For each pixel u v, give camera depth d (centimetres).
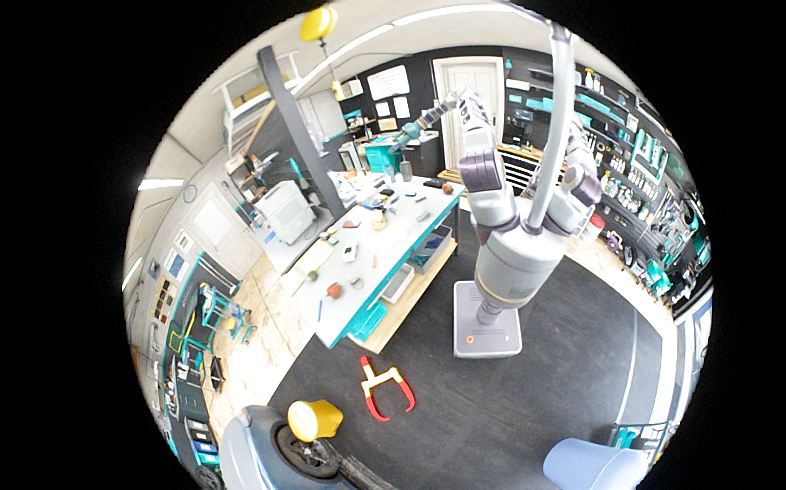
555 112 19.1
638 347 93.1
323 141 282.2
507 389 124.9
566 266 172.1
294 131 64.8
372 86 184.7
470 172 41.8
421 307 177.9
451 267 196.7
